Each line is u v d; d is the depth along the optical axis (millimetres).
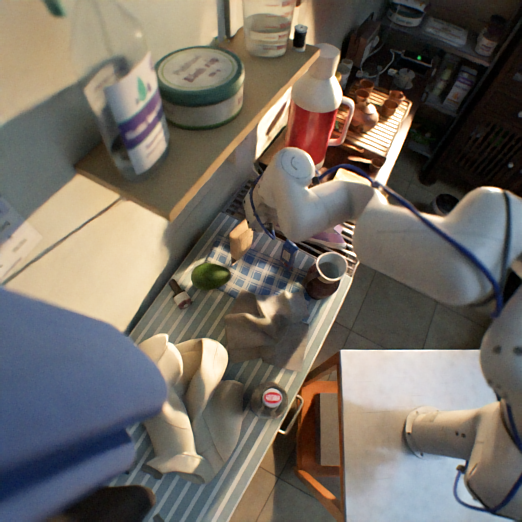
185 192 393
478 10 1507
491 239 276
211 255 885
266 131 1020
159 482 634
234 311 814
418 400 726
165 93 397
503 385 261
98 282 596
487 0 1452
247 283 851
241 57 539
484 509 371
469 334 1634
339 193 506
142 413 217
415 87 1298
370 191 463
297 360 762
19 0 255
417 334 1632
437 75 1760
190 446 618
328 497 777
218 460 653
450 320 1670
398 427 698
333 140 972
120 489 356
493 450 356
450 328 1649
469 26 1588
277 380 743
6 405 88
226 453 660
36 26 280
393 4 1506
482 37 1385
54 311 208
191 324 799
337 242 909
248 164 1023
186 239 877
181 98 394
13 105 300
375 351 780
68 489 145
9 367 104
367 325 1652
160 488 629
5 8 249
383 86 1286
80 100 372
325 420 1213
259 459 663
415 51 1851
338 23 1122
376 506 622
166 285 845
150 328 791
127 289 711
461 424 522
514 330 270
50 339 165
